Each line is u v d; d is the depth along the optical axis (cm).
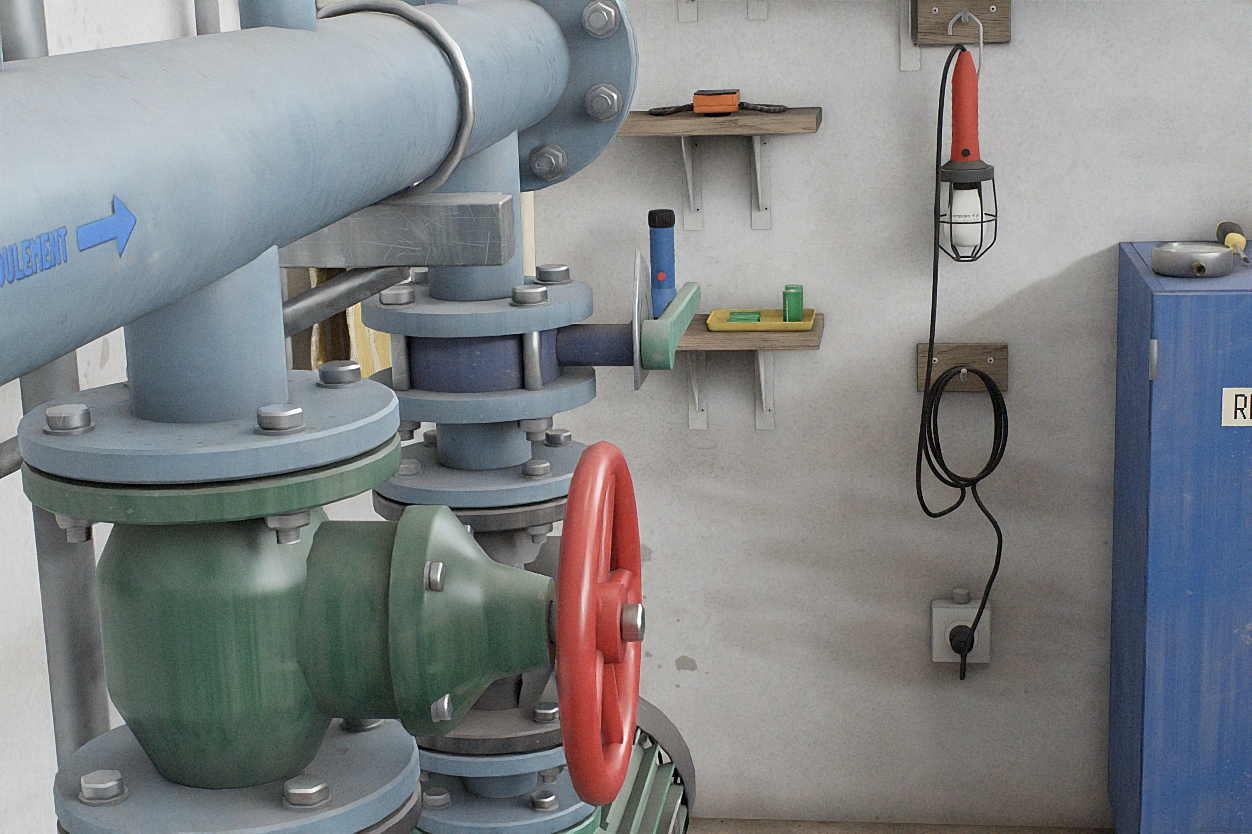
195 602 97.0
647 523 314.5
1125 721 286.7
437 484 158.5
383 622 98.3
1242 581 259.2
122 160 76.1
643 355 160.2
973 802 317.3
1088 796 314.6
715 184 301.5
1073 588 307.7
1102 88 291.0
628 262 305.8
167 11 201.8
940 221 289.6
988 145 294.9
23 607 169.0
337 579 99.0
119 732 109.5
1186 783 266.1
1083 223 295.5
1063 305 298.5
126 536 99.3
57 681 121.2
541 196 305.4
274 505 94.0
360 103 108.2
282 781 102.2
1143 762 266.3
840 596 312.9
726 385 308.0
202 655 97.6
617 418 311.4
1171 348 254.0
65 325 72.2
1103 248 295.9
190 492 92.9
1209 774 265.4
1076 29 289.7
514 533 163.8
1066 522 305.6
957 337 301.6
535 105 160.4
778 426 308.3
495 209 127.1
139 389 98.5
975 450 305.0
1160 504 258.5
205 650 97.5
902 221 299.0
